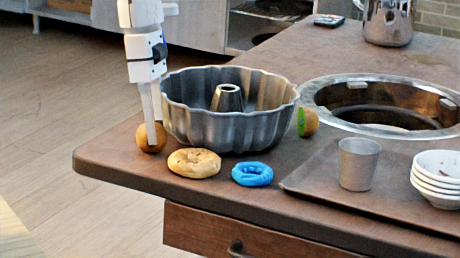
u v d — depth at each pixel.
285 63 2.288
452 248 1.491
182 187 1.633
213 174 1.670
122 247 2.906
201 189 1.625
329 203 1.590
